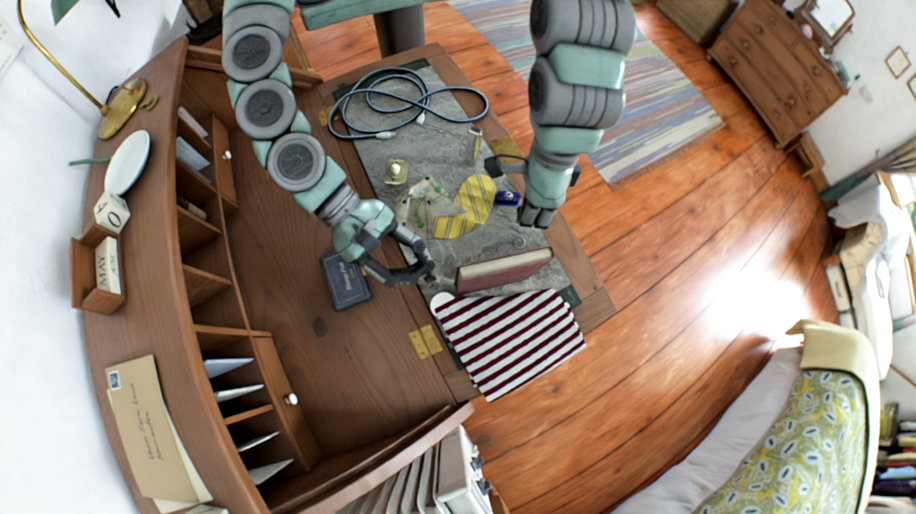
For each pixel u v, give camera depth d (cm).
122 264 24.5
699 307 123.8
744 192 144.8
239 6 26.2
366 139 61.2
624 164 147.0
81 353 21.0
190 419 20.1
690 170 148.0
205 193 47.5
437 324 50.5
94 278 21.7
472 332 48.4
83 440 14.5
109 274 22.1
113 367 20.3
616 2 20.6
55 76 20.1
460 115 63.0
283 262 53.6
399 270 46.4
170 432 19.0
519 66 167.3
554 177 35.5
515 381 47.1
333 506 24.0
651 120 157.5
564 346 48.7
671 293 126.4
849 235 104.6
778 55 116.9
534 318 49.1
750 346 115.4
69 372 17.5
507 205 56.6
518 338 48.9
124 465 16.9
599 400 112.8
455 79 66.9
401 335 50.0
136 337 22.2
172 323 23.0
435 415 42.7
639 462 102.0
